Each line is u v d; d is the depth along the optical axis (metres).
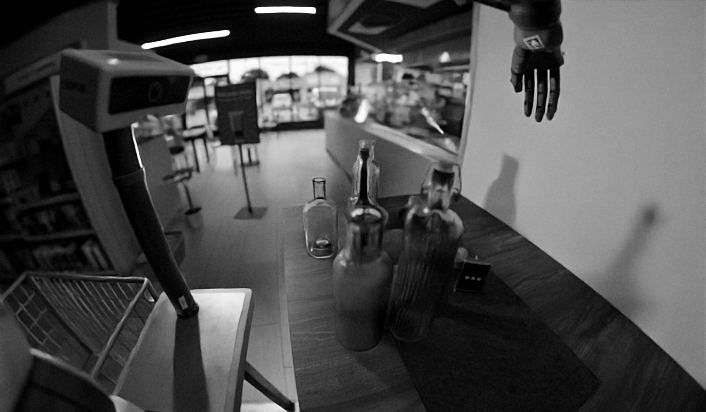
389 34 4.078
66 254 1.107
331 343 0.394
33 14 1.040
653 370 0.207
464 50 3.074
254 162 4.298
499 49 0.671
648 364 0.223
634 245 0.346
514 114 0.686
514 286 0.507
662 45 0.196
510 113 0.702
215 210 2.556
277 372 1.001
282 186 3.248
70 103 0.132
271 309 1.374
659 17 0.175
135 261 1.330
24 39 0.583
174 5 2.690
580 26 0.372
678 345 0.198
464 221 0.810
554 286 0.489
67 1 1.265
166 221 2.085
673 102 0.215
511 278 0.534
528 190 0.680
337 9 3.097
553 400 0.243
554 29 0.169
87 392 0.081
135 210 0.254
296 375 0.332
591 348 0.309
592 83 0.398
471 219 0.824
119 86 0.149
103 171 1.248
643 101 0.283
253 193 3.017
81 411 0.068
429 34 3.269
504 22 0.609
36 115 0.862
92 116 0.140
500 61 0.684
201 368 0.277
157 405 0.207
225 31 4.742
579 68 0.421
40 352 0.070
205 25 4.113
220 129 2.078
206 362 0.288
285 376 0.986
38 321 0.799
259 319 1.295
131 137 0.230
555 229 0.587
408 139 2.002
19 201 0.855
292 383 0.955
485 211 0.886
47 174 1.074
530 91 0.293
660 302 0.265
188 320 0.354
